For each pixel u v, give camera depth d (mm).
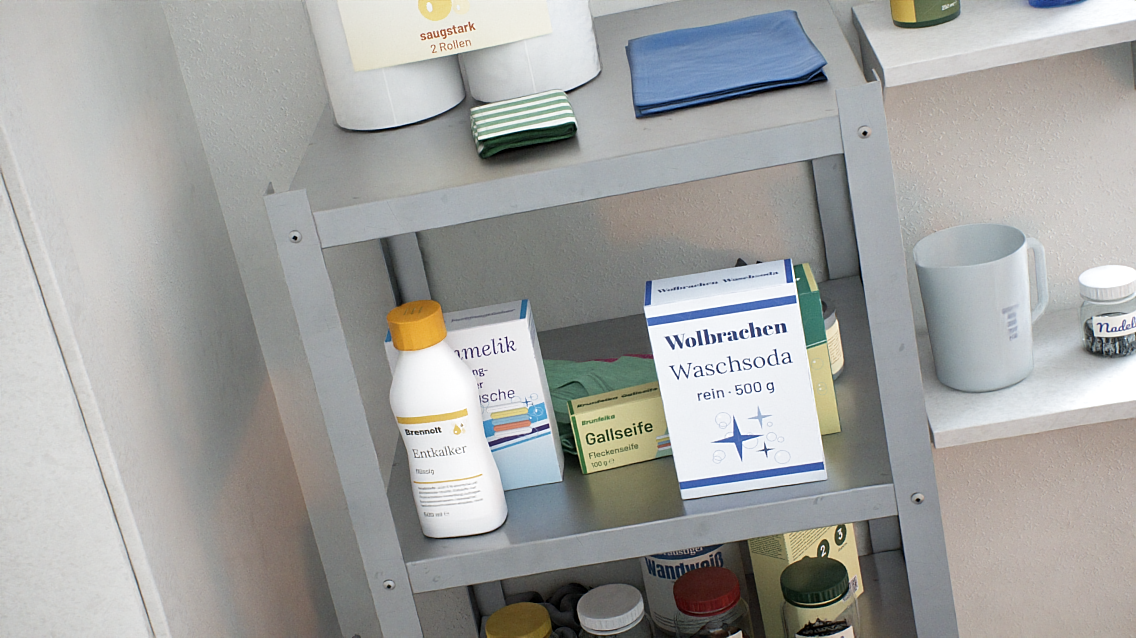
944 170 1821
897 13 1657
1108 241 1847
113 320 1472
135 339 1516
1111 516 1963
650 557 1866
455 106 1570
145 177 1620
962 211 1837
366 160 1480
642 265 1864
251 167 1831
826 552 1843
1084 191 1827
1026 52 1561
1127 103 1793
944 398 1751
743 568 1995
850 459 1513
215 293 1773
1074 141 1808
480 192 1379
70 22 1500
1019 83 1787
